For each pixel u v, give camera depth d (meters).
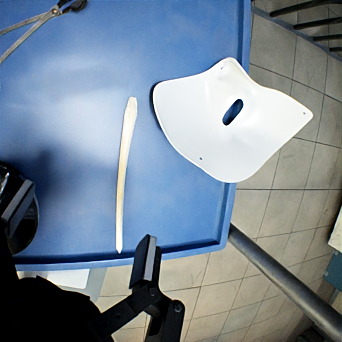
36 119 0.235
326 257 1.794
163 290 1.225
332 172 1.460
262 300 1.604
